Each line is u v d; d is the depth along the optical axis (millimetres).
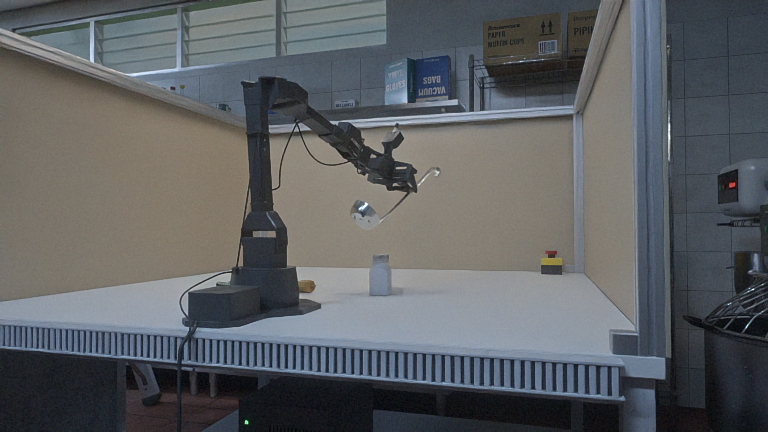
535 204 1904
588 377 633
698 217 2708
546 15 2607
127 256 1502
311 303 1039
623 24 928
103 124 1424
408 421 1888
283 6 3553
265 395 1358
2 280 1153
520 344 710
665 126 638
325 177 2145
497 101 3034
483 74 2874
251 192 1025
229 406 2736
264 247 1005
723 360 1212
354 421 1424
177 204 1711
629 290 892
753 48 2647
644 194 643
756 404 1130
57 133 1288
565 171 1876
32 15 4172
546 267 1780
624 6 915
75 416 1425
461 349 694
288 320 901
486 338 749
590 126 1553
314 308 1006
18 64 1193
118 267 1470
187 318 834
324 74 3376
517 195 1923
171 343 803
